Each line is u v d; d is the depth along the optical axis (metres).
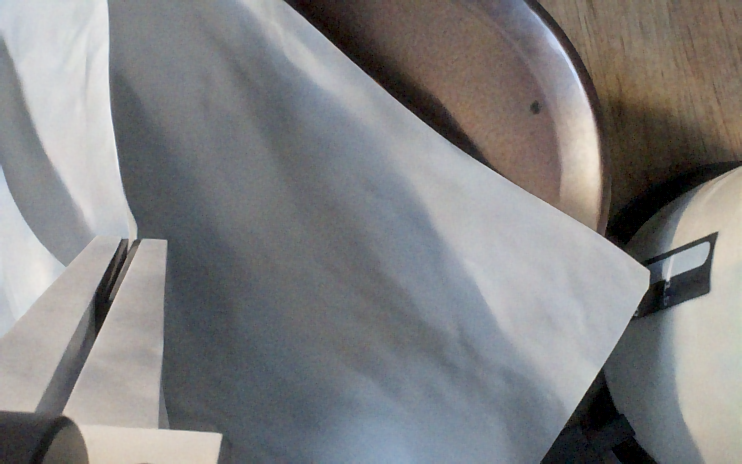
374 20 0.462
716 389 0.409
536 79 0.441
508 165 0.454
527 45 0.441
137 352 0.224
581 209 0.425
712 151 0.577
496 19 0.445
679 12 0.593
